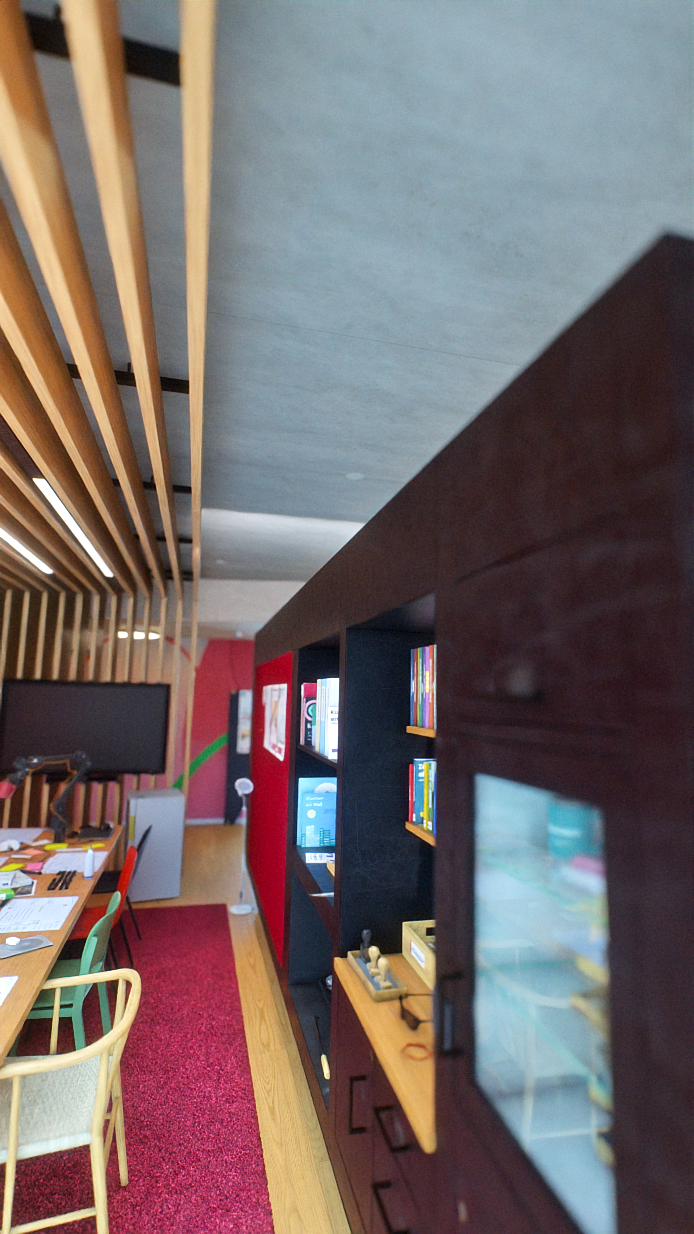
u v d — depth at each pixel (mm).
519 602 948
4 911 2707
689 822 600
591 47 1101
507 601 985
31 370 1748
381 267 1687
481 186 1411
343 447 2921
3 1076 1648
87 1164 2188
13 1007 1895
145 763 5754
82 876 3253
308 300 1836
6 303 1451
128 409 2574
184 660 8235
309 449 2954
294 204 1475
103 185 1100
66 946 3618
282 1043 3016
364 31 1084
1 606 5892
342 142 1306
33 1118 1810
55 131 1292
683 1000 595
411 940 1874
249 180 1408
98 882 4052
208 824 8019
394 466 3148
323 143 1309
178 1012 3256
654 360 683
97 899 5037
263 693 4416
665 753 636
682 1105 588
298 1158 2264
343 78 1169
